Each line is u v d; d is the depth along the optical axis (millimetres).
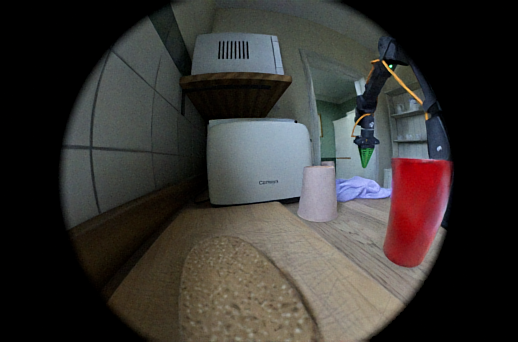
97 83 66
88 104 64
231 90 437
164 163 285
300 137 281
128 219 121
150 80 185
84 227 55
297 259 95
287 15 783
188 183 383
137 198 167
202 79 340
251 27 769
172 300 53
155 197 197
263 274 69
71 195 53
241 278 66
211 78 345
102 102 86
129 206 128
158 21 122
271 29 799
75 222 53
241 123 257
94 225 67
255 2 629
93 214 81
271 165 272
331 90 2910
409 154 1018
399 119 1064
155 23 117
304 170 220
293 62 887
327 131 3552
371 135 399
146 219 161
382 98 1116
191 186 410
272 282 62
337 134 3447
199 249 94
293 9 698
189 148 487
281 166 276
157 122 244
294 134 277
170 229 149
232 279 65
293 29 827
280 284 60
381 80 234
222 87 398
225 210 221
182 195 326
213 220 181
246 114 731
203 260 81
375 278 69
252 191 271
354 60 982
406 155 1066
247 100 541
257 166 267
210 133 260
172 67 267
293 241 121
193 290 54
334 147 3659
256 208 224
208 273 69
